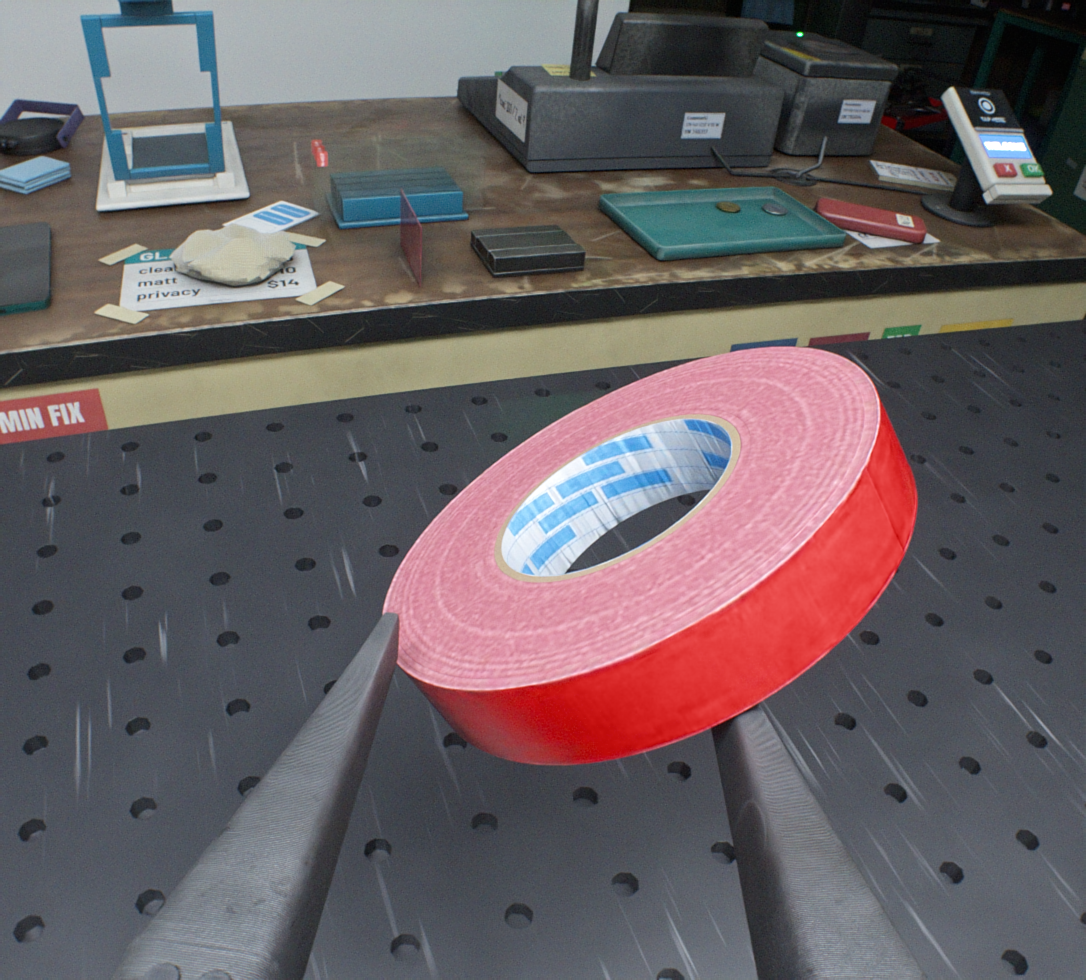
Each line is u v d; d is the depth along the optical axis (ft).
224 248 2.262
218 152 2.635
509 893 1.295
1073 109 7.433
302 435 2.123
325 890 0.476
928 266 2.865
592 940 1.249
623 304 2.536
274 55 4.031
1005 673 1.729
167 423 2.110
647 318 2.624
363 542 1.859
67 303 2.167
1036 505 2.183
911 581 1.920
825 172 3.501
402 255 2.523
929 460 2.291
